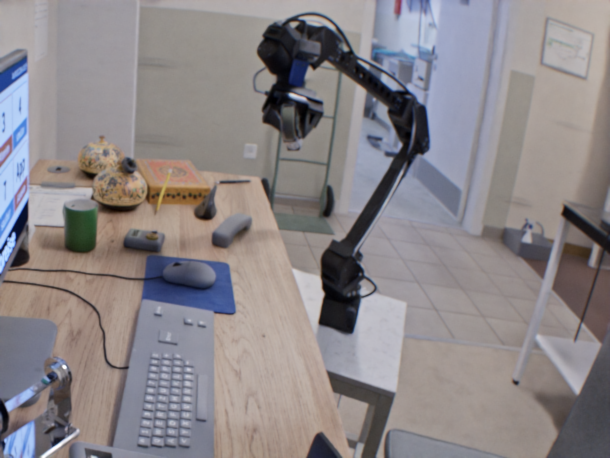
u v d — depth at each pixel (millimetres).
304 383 1011
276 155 3714
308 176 3957
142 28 3680
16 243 1106
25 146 1110
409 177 4989
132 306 1216
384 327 1503
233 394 984
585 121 3323
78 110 2302
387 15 6485
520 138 3511
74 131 2343
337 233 3694
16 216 1082
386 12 6513
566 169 3520
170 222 1593
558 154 3488
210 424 897
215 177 1943
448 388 2325
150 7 3607
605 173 3447
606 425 953
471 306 2955
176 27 3644
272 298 1261
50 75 2133
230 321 1177
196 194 1701
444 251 3579
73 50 2194
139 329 1100
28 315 1179
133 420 892
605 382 986
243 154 3966
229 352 1086
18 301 1223
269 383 1010
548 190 3625
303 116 1080
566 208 1911
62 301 1226
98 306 1213
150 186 1682
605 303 3111
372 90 1217
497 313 2904
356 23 3422
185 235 1524
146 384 967
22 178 1107
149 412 904
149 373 984
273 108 1073
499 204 3763
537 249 3572
